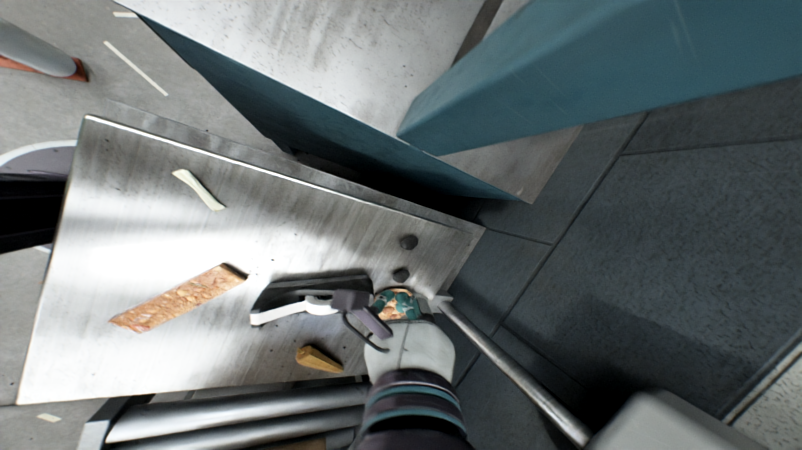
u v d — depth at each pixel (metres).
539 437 0.296
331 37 0.225
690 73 0.091
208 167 0.228
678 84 0.097
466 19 0.265
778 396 0.180
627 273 0.285
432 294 0.424
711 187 0.253
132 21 0.653
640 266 0.277
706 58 0.083
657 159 0.304
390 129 0.281
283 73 0.222
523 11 0.126
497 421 0.346
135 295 0.247
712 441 0.155
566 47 0.096
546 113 0.144
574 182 0.389
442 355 0.150
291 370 0.367
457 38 0.270
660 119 0.318
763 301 0.201
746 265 0.215
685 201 0.266
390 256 0.355
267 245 0.279
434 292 0.424
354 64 0.241
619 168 0.338
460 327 0.397
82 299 0.231
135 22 0.655
